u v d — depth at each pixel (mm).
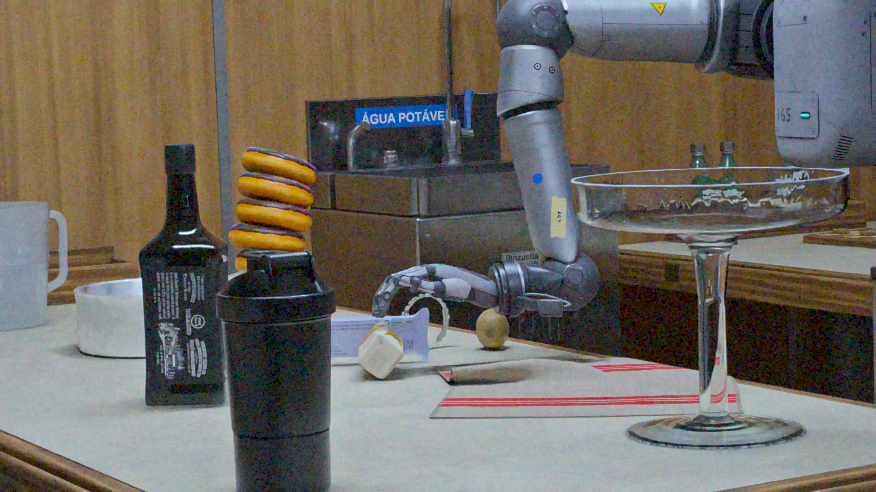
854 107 2185
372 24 3434
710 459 1727
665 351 3798
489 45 3557
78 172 3181
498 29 2319
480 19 3544
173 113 3258
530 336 3203
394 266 3154
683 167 3794
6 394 2213
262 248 2683
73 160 3176
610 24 2317
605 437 1843
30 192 3142
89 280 3077
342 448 1835
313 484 1638
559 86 2302
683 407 1976
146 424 1995
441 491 1637
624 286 3740
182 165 2087
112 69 3200
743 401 2006
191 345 2076
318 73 3387
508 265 2268
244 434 1633
